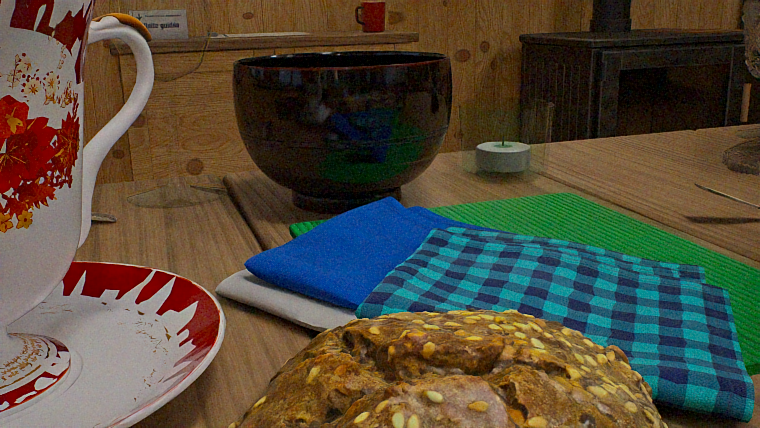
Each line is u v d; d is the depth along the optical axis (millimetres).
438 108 421
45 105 197
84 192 249
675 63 2428
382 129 399
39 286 212
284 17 2590
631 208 446
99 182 2531
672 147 609
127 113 257
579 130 2460
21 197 196
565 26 2945
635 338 254
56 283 224
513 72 2923
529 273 295
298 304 288
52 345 246
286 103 396
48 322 277
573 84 2464
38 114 195
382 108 396
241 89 418
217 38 2265
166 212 455
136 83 262
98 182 2530
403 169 422
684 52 2428
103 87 2460
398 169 419
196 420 226
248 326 291
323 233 334
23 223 199
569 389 164
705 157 569
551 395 162
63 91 204
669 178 507
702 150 595
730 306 284
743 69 2521
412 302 247
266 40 2245
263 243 403
